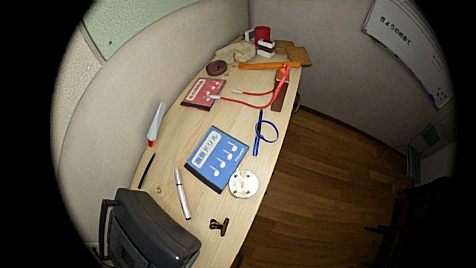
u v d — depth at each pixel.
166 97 0.355
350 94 0.813
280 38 0.700
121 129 0.210
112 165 0.184
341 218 0.749
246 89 0.403
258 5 0.522
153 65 0.253
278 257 0.640
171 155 0.303
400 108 0.557
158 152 0.305
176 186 0.265
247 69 0.453
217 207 0.248
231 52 0.470
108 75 0.127
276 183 0.942
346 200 0.821
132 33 0.126
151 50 0.221
